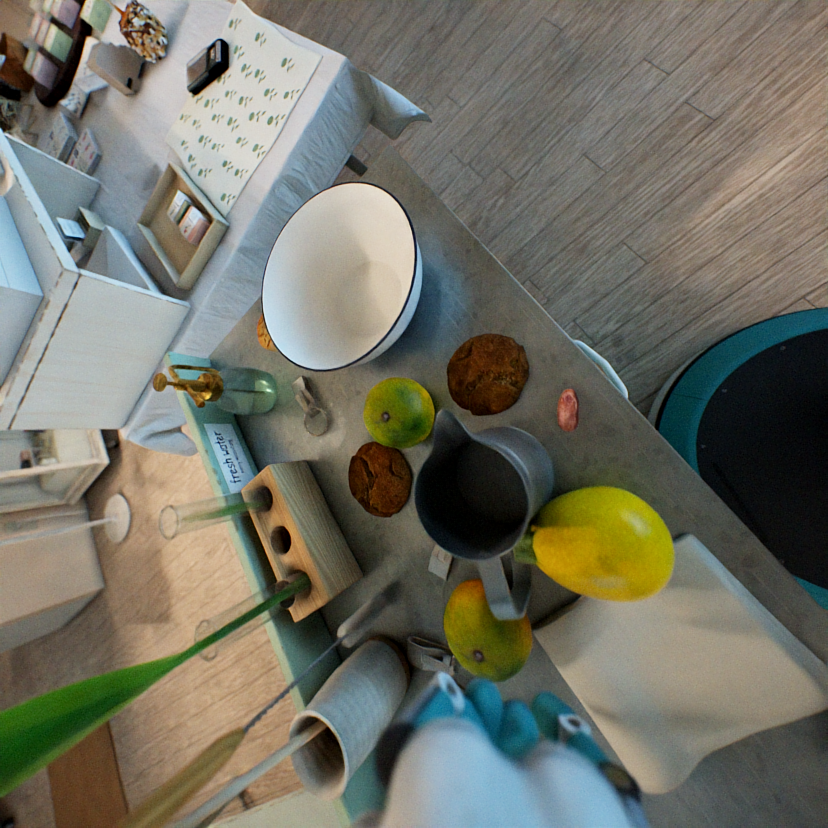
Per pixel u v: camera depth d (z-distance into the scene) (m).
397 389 0.334
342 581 0.368
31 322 0.556
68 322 0.569
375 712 0.301
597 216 1.036
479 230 1.200
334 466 0.430
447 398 0.371
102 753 1.946
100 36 1.008
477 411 0.347
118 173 0.887
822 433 0.606
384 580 0.387
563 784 0.096
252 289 0.734
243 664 1.529
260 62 0.659
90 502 2.248
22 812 2.316
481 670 0.272
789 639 0.240
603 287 1.013
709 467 0.670
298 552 0.365
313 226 0.410
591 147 1.059
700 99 0.944
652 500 0.283
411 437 0.334
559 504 0.260
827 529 0.594
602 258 1.020
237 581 1.588
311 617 0.406
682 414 0.717
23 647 2.510
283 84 0.624
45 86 1.109
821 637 0.235
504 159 1.180
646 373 0.948
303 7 1.709
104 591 2.085
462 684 0.339
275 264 0.411
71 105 1.026
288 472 0.411
